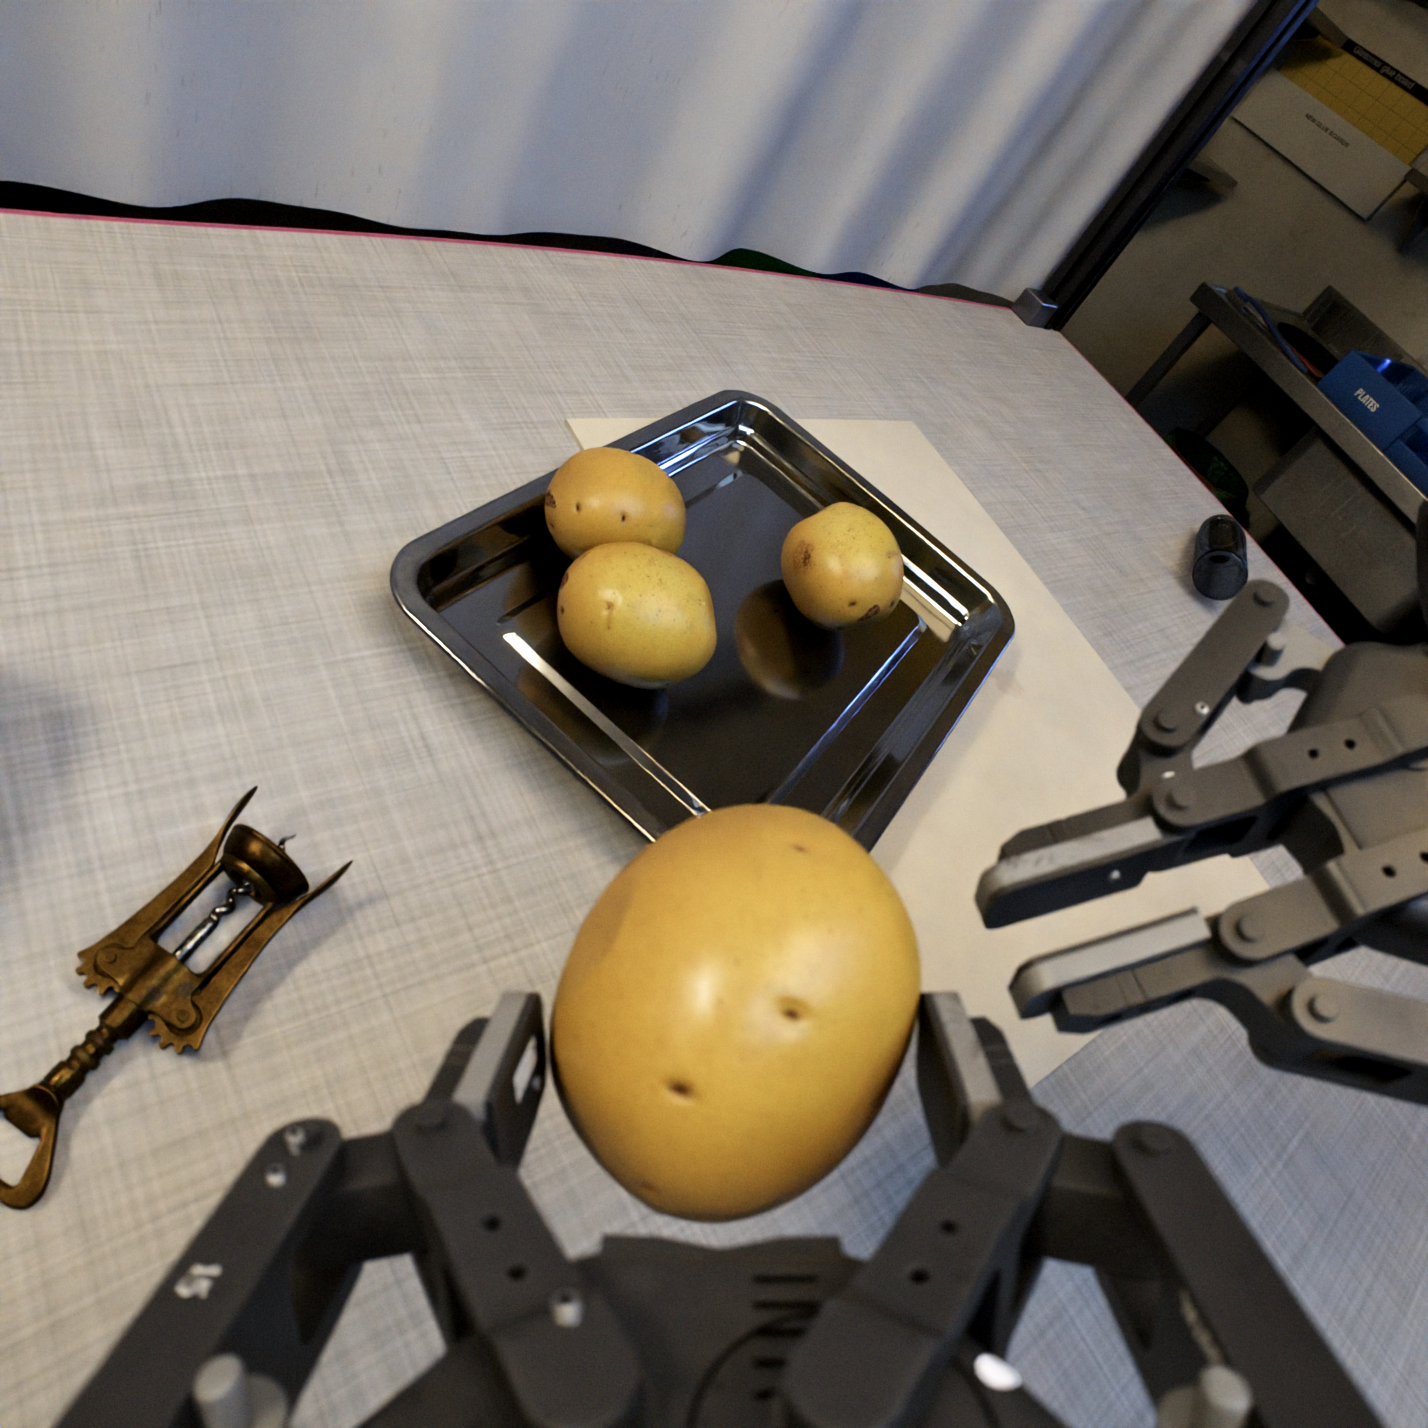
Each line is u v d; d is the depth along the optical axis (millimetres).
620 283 772
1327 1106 538
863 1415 80
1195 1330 99
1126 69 950
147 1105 292
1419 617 2170
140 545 422
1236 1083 517
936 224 991
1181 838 188
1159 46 938
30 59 490
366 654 443
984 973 483
